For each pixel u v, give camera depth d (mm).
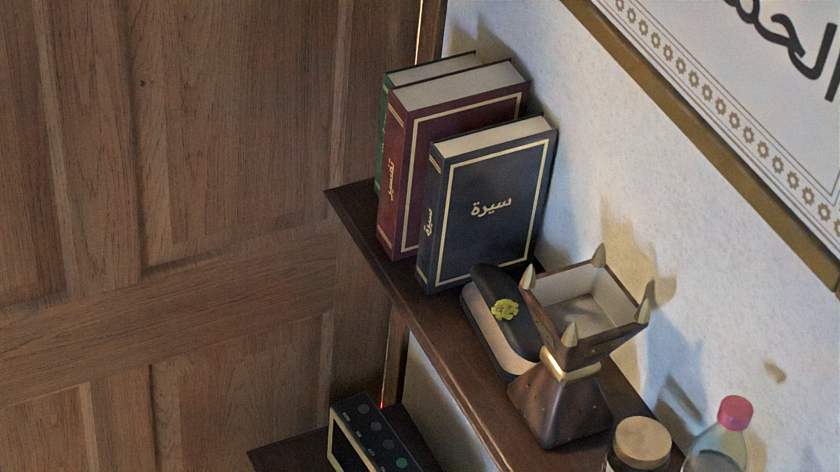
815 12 1225
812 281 1341
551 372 1613
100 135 1912
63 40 1790
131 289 2127
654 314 1621
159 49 1862
